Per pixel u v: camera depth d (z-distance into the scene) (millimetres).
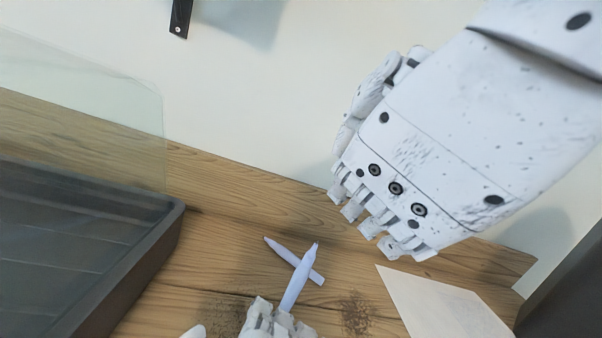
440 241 94
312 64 316
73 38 269
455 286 467
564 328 333
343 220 412
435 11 309
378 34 312
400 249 121
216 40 289
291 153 367
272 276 296
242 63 304
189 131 331
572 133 56
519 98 61
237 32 289
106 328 157
